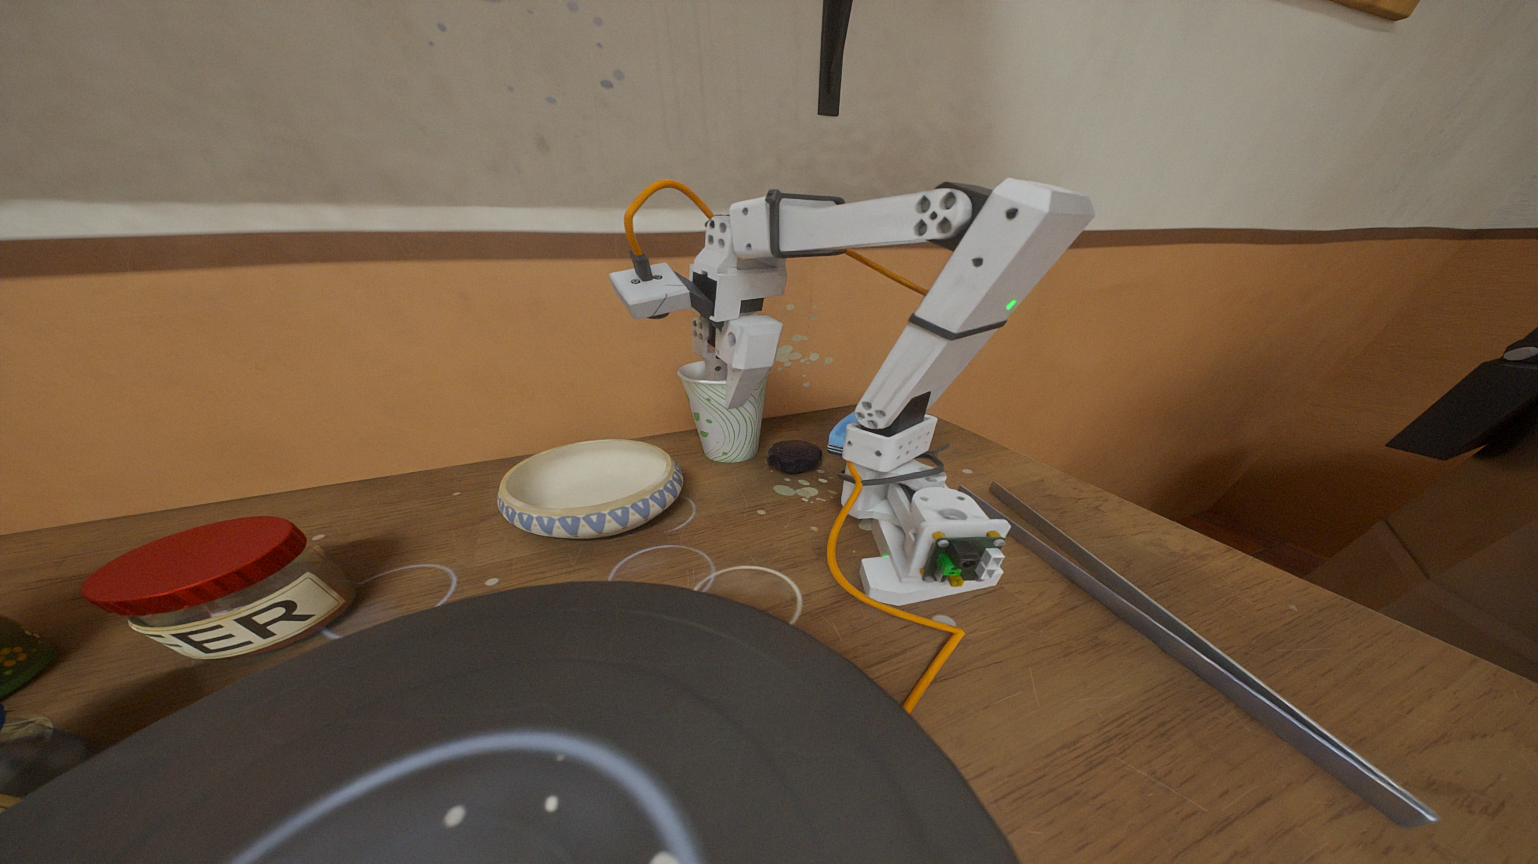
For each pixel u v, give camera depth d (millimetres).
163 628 200
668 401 467
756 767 96
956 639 224
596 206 338
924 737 101
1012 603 259
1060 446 836
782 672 116
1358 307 930
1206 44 437
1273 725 191
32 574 289
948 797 90
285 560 222
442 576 284
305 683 114
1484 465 538
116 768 97
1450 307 960
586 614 135
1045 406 733
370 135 273
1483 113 670
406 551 307
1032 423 751
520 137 299
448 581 280
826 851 83
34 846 84
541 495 359
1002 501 357
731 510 350
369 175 284
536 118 296
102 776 95
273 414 346
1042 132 432
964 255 171
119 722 199
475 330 361
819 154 372
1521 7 561
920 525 221
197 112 245
